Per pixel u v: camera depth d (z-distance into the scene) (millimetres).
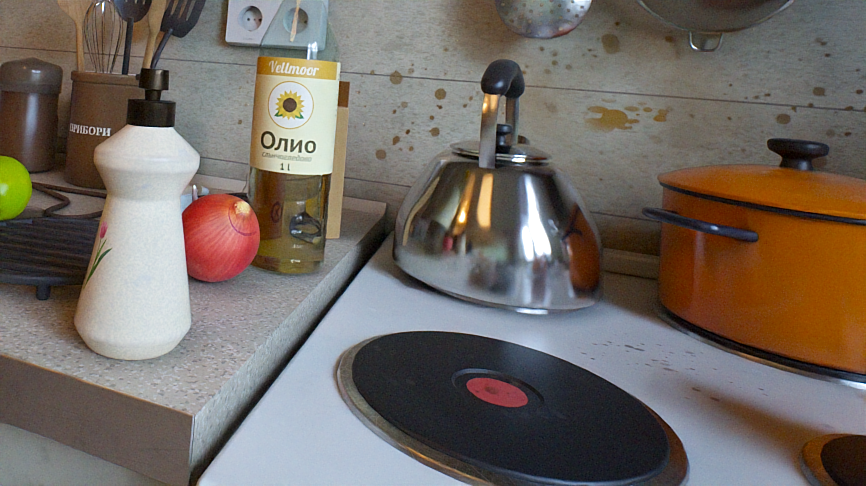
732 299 510
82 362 366
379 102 879
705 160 731
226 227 496
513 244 556
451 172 616
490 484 306
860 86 682
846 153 683
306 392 388
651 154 752
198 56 992
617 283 677
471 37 838
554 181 589
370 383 390
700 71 738
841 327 466
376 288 596
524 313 560
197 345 401
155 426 325
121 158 374
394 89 872
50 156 965
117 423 334
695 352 502
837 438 368
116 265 375
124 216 381
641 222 751
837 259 470
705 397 425
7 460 411
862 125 679
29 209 719
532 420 361
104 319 370
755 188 511
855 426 401
